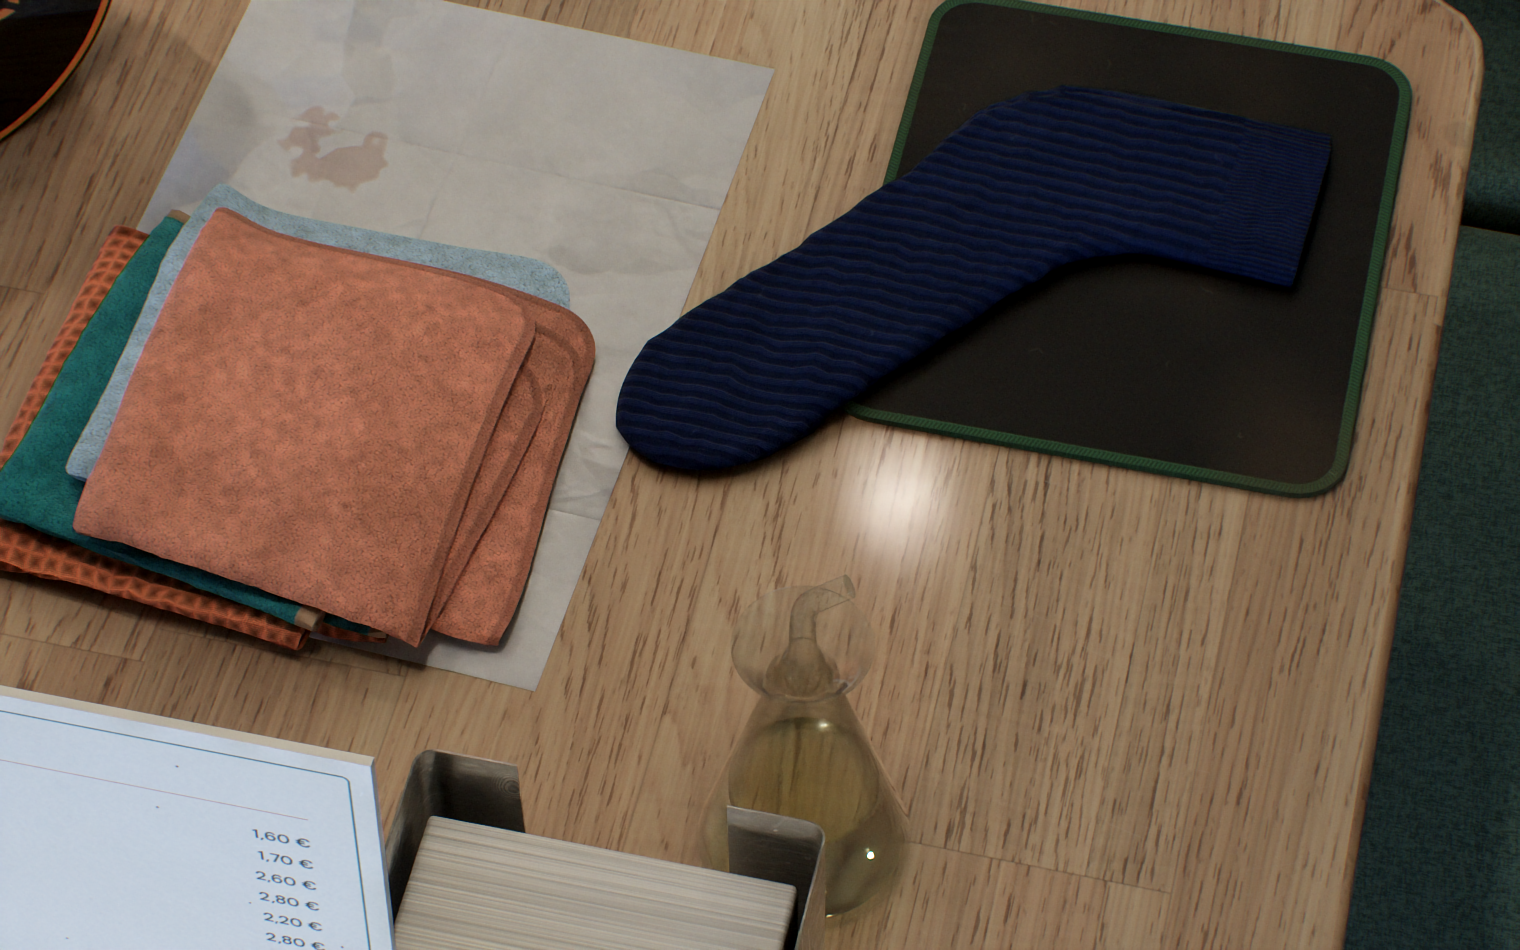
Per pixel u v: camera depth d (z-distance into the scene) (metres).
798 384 1.238
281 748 0.817
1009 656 1.184
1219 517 1.215
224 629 1.198
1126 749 1.163
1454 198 1.293
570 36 1.348
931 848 1.143
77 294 1.283
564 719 1.174
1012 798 1.153
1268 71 1.326
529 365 1.242
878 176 1.305
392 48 1.347
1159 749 1.162
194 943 0.891
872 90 1.330
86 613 1.203
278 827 0.842
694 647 1.189
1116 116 1.303
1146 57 1.332
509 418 1.225
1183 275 1.272
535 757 1.166
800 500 1.223
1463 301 1.614
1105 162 1.290
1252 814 1.148
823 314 1.255
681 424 1.231
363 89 1.336
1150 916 1.127
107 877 0.877
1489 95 1.684
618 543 1.214
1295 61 1.329
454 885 1.013
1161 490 1.222
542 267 1.282
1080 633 1.189
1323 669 1.179
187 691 1.184
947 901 1.132
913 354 1.244
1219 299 1.265
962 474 1.228
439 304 1.239
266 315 1.230
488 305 1.248
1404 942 1.428
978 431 1.234
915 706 1.174
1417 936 1.429
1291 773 1.156
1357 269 1.271
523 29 1.351
